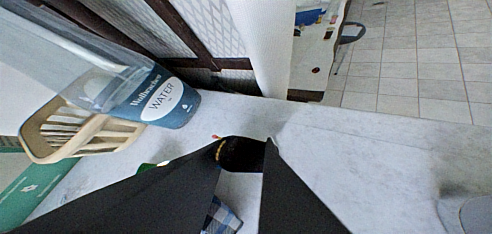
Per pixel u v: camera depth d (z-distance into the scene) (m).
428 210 0.087
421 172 0.097
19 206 0.177
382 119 0.123
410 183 0.096
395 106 0.931
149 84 0.122
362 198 0.099
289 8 0.092
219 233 0.096
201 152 0.064
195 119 0.190
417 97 0.922
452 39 1.060
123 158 0.191
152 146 0.187
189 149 0.167
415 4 1.358
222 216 0.101
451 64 0.967
